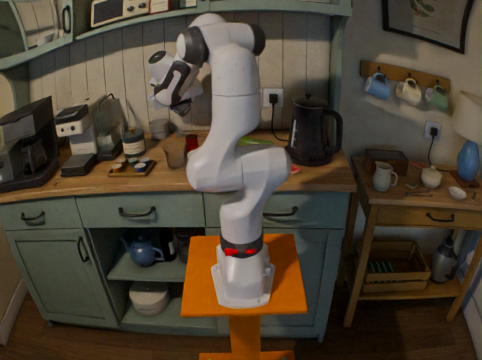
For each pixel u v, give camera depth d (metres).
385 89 1.380
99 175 1.314
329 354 1.774
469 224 1.461
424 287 1.767
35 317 1.928
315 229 1.371
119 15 1.049
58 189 1.257
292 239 1.245
